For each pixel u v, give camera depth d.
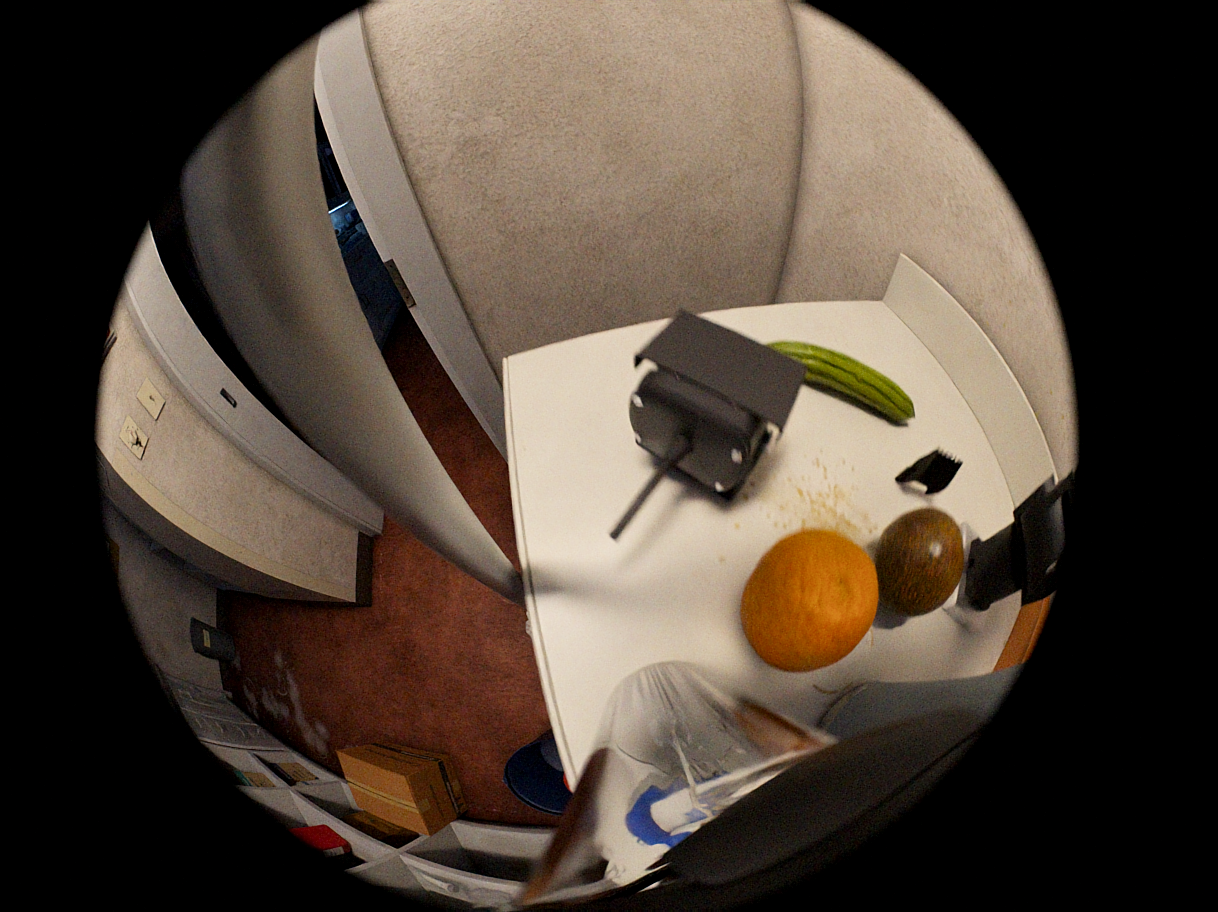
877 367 0.233
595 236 0.451
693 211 0.427
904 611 0.088
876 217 0.236
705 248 0.495
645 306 0.596
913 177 0.112
